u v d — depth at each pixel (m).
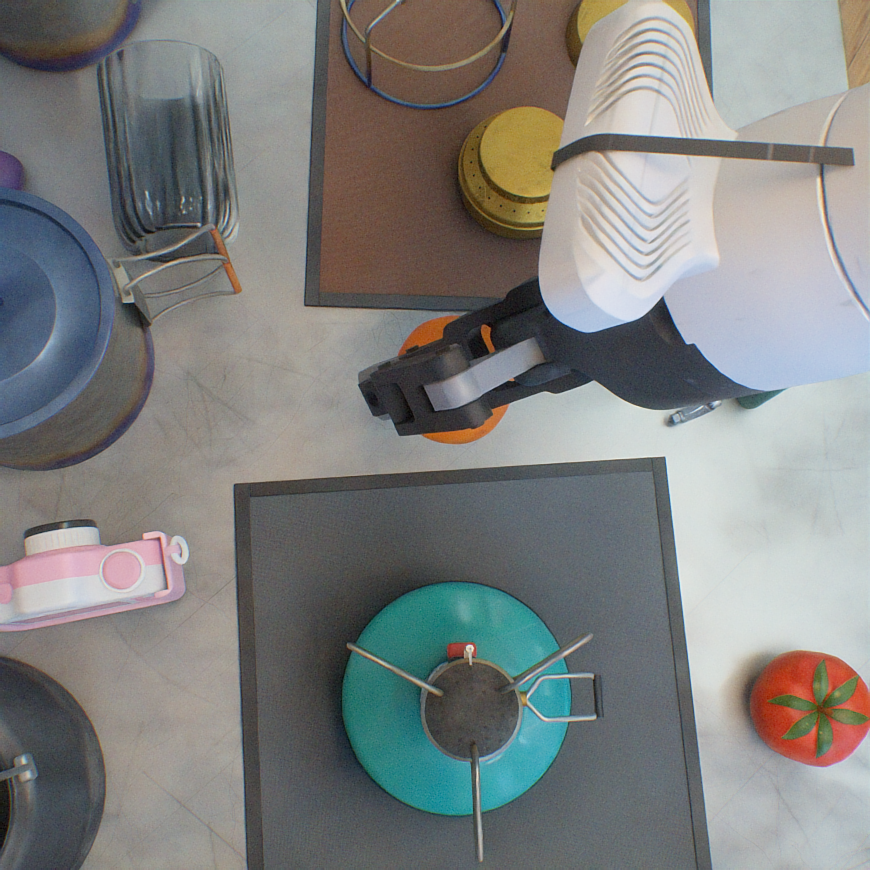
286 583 0.562
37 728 0.496
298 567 0.564
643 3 0.274
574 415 0.592
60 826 0.491
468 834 0.543
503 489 0.579
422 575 0.567
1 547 0.559
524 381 0.343
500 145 0.571
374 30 0.627
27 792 0.479
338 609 0.561
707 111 0.282
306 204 0.607
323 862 0.537
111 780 0.540
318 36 0.624
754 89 0.638
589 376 0.331
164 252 0.508
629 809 0.551
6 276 0.490
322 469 0.578
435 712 0.408
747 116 0.634
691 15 0.624
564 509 0.579
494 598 0.502
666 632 0.569
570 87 0.628
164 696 0.550
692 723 0.561
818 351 0.274
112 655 0.552
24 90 0.609
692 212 0.273
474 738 0.406
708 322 0.286
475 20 0.633
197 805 0.541
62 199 0.598
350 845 0.539
